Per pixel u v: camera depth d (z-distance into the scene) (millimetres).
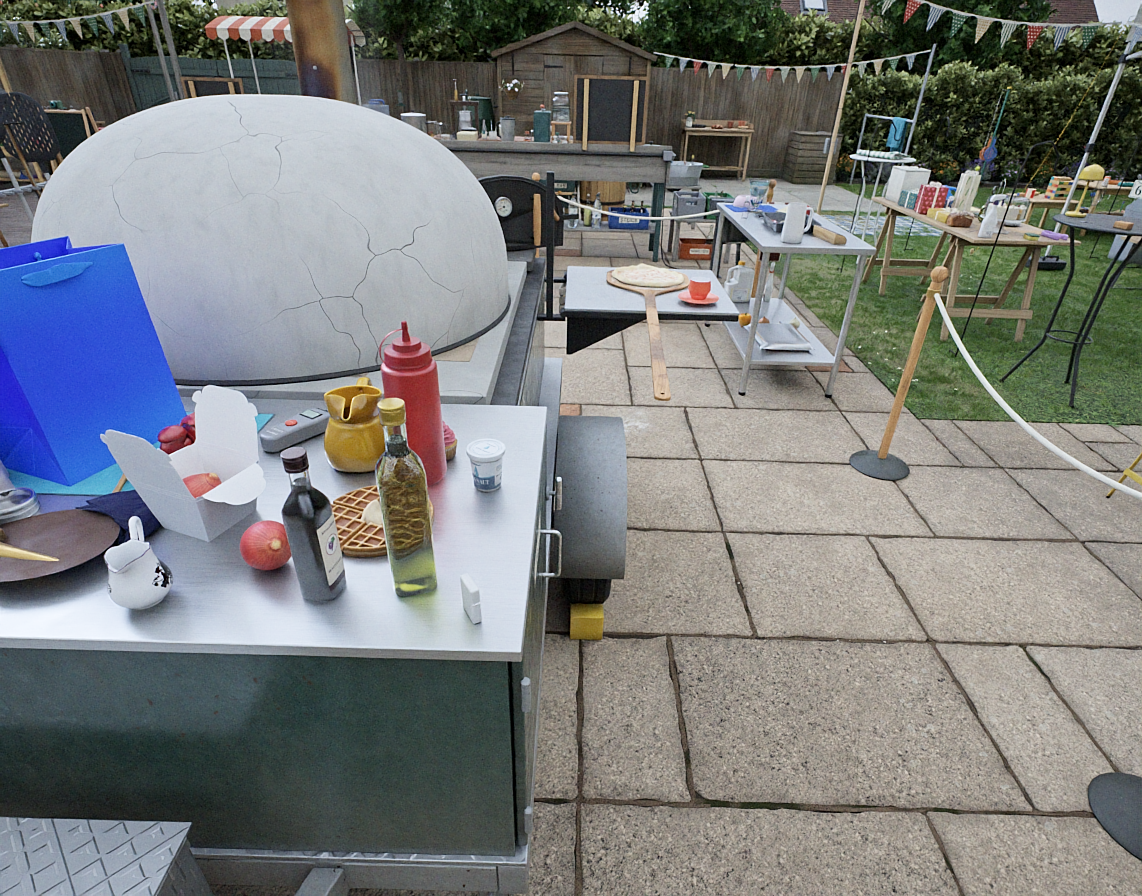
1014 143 12600
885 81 12079
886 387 4058
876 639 2210
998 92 12126
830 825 1647
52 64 10776
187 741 929
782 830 1633
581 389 3912
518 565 949
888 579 2473
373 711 889
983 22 6033
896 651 2160
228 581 905
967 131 12466
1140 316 5369
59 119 7790
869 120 12439
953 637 2221
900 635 2223
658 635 2203
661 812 1666
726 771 1770
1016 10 13886
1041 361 4492
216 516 968
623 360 4329
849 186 11848
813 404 3807
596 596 2105
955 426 3604
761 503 2899
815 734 1877
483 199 1819
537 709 1329
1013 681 2063
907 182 5479
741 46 13888
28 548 919
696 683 2025
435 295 1591
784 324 4184
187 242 1348
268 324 1411
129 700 884
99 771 969
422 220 1550
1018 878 1547
